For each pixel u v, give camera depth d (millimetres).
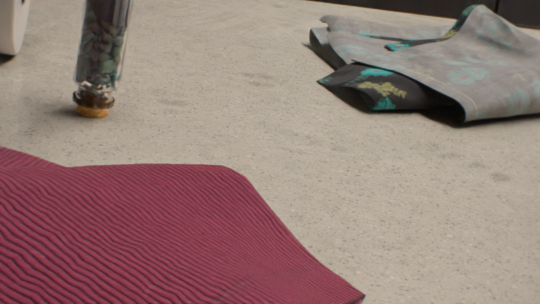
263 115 544
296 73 620
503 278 414
